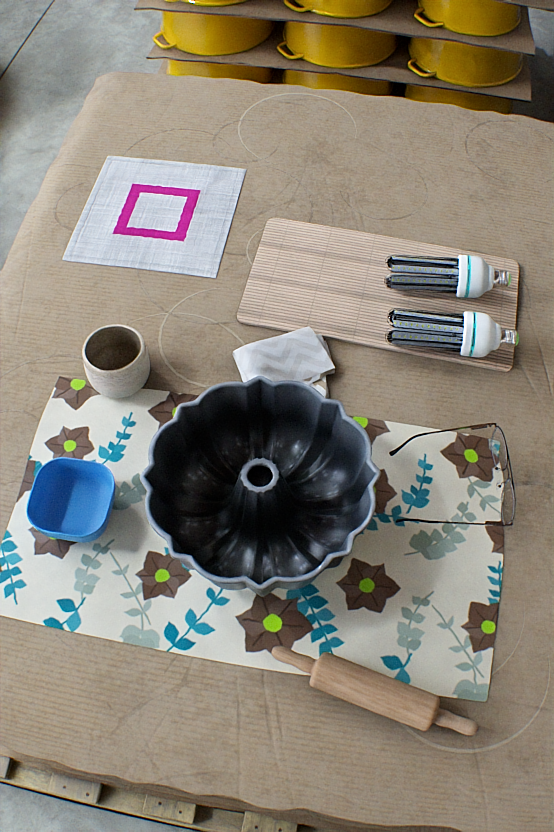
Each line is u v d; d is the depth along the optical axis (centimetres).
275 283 118.5
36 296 118.2
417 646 91.0
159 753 85.0
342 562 96.5
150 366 111.5
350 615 93.0
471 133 137.2
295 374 109.0
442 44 173.2
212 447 102.5
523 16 173.7
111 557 96.9
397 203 127.8
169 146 135.3
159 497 96.5
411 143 135.6
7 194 238.2
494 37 168.2
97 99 143.4
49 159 246.1
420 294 117.4
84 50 277.7
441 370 111.0
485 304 116.5
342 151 134.3
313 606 93.7
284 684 88.9
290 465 102.5
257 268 120.0
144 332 114.6
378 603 93.8
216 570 94.4
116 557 96.9
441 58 176.0
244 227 125.0
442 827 111.0
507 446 104.7
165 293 118.2
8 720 86.6
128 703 87.7
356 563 96.4
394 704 83.8
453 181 130.6
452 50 172.9
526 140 136.6
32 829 146.4
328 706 87.6
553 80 268.7
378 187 129.7
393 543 97.7
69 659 90.3
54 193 130.0
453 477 102.3
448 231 124.6
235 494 94.4
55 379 110.5
